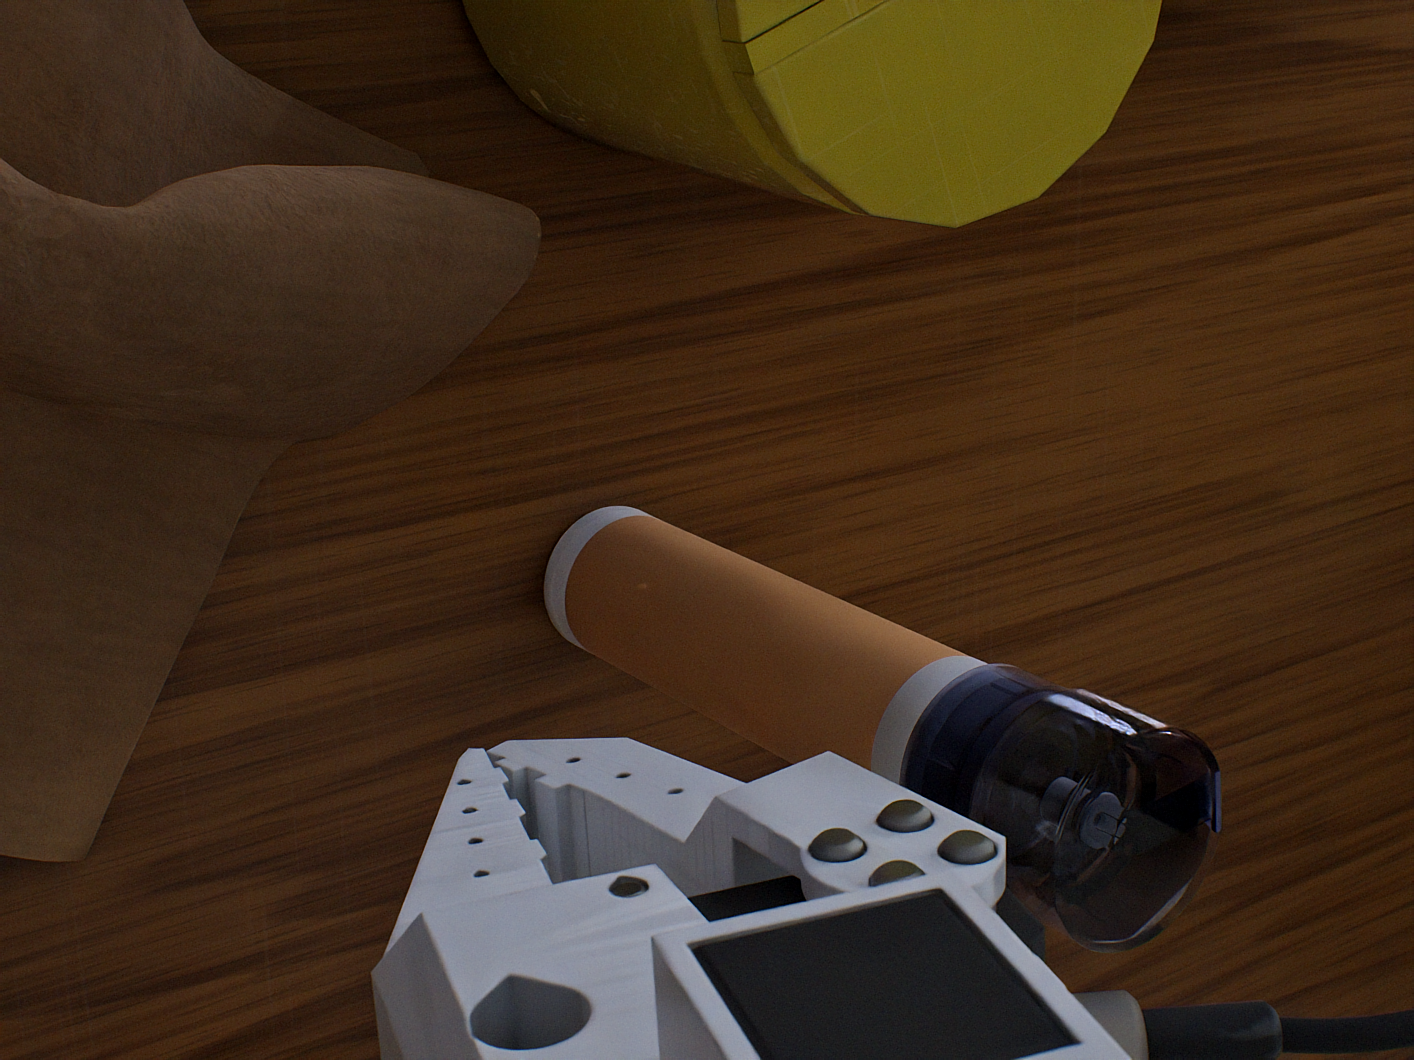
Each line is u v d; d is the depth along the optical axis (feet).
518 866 0.852
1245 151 1.607
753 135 1.036
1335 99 1.651
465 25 1.211
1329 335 1.715
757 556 1.428
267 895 1.272
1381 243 1.725
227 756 1.235
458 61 1.214
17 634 1.108
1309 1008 1.923
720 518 1.402
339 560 1.247
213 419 1.023
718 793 0.898
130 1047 1.244
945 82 1.055
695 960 0.640
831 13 1.006
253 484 1.195
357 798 1.292
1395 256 1.739
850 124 1.028
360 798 1.294
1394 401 1.784
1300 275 1.677
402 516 1.264
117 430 1.139
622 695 1.390
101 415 1.127
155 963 1.240
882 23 1.024
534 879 0.839
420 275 0.978
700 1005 0.617
